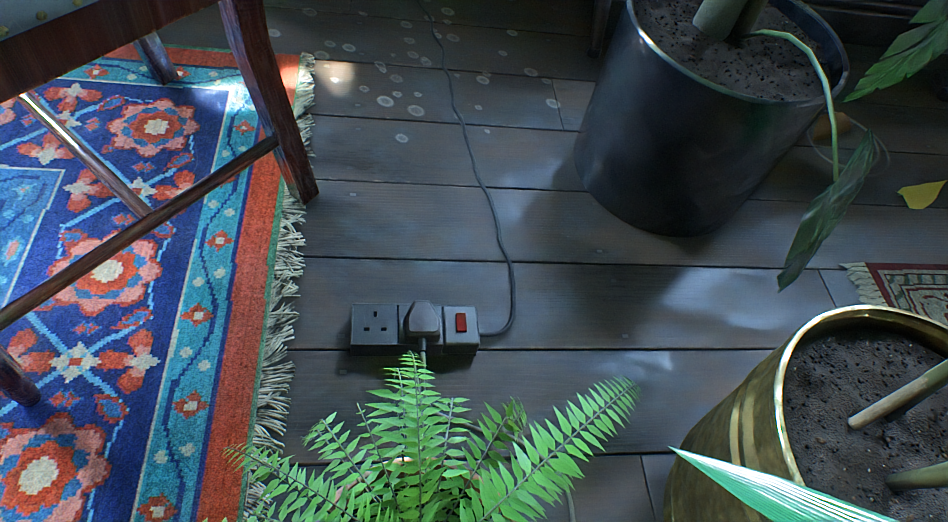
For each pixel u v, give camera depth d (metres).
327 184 0.968
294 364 0.779
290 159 0.829
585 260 0.962
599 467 0.770
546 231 0.983
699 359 0.888
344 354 0.804
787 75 0.854
